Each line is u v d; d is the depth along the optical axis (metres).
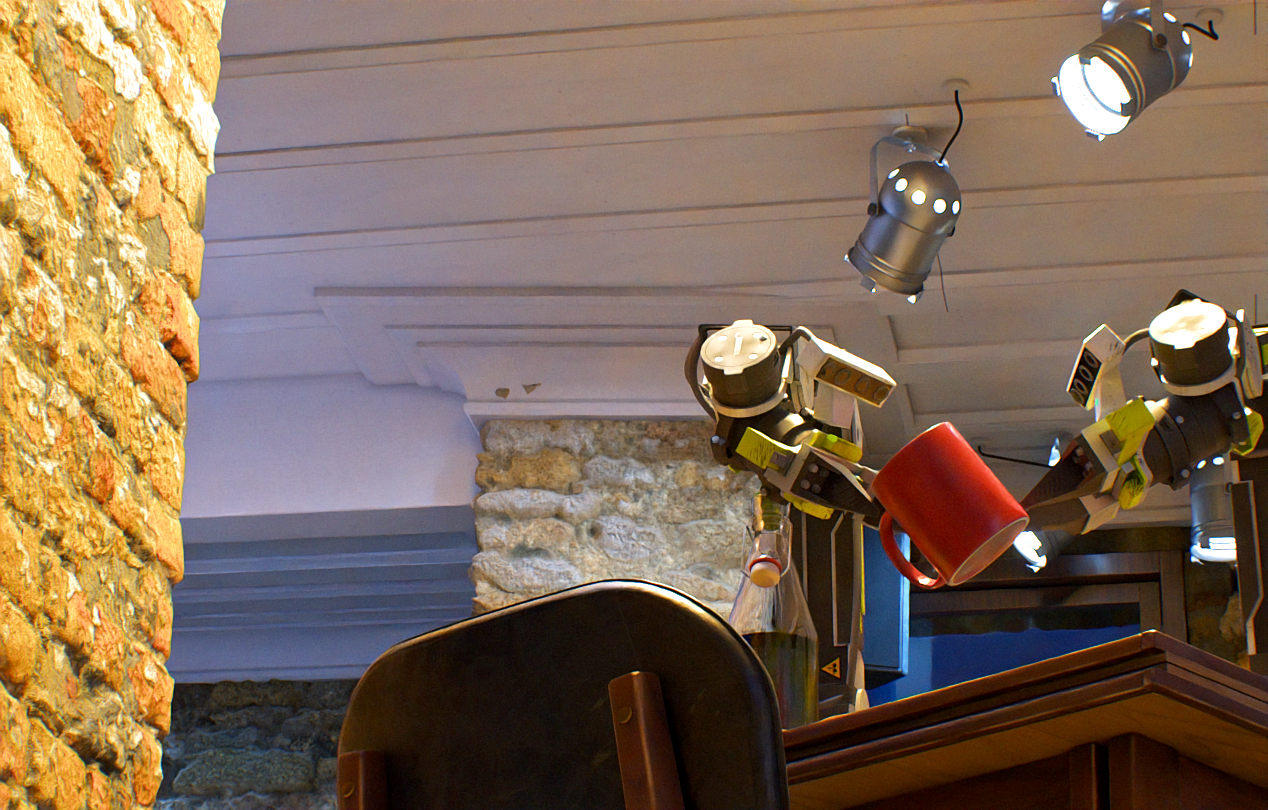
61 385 3.051
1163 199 5.549
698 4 5.014
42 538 2.992
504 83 5.217
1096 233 5.734
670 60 5.135
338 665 7.716
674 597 2.068
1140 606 6.617
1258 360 2.514
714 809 2.027
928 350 6.205
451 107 5.347
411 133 5.436
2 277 2.894
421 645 2.194
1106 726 2.132
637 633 2.072
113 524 3.195
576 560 6.070
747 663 2.039
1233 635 6.523
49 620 2.999
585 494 6.080
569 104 5.329
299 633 7.712
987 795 2.227
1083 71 4.843
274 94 5.265
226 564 7.409
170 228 3.417
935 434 2.366
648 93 5.288
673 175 5.562
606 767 2.074
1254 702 2.130
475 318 6.062
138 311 3.323
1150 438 2.412
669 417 6.158
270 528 6.374
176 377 3.417
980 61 5.161
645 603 2.072
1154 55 4.758
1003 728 2.139
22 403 2.958
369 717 2.243
